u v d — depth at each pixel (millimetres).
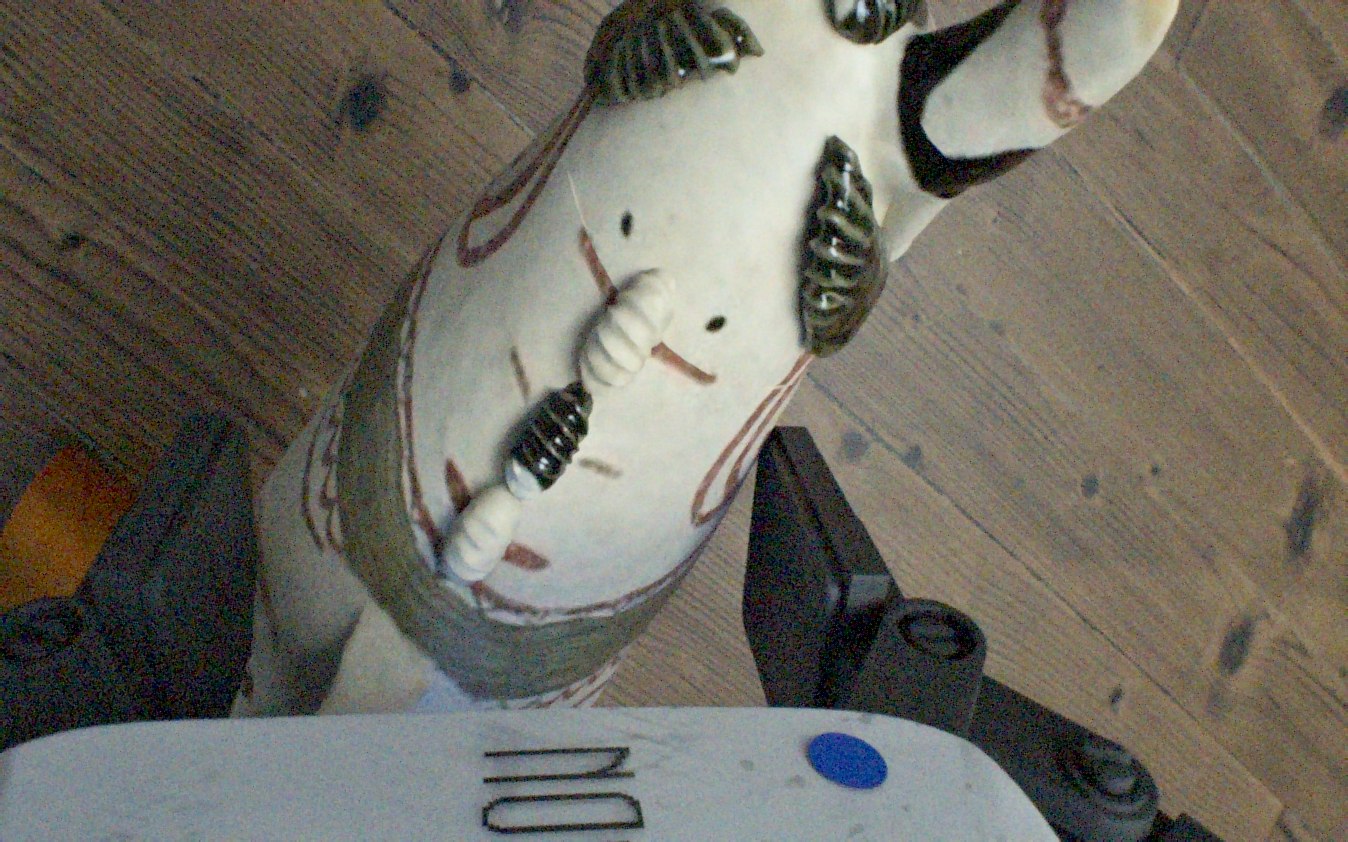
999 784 82
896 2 105
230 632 133
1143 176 506
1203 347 523
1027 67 96
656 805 74
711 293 111
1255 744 563
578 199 116
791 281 114
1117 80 93
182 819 69
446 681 131
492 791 74
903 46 108
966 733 99
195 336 455
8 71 428
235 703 145
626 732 82
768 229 110
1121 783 99
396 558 126
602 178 114
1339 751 574
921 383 505
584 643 137
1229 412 531
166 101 440
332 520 135
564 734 81
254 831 69
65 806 70
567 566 124
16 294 441
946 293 500
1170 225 511
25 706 89
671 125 110
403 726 81
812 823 74
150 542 108
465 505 121
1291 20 506
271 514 149
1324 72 513
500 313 120
